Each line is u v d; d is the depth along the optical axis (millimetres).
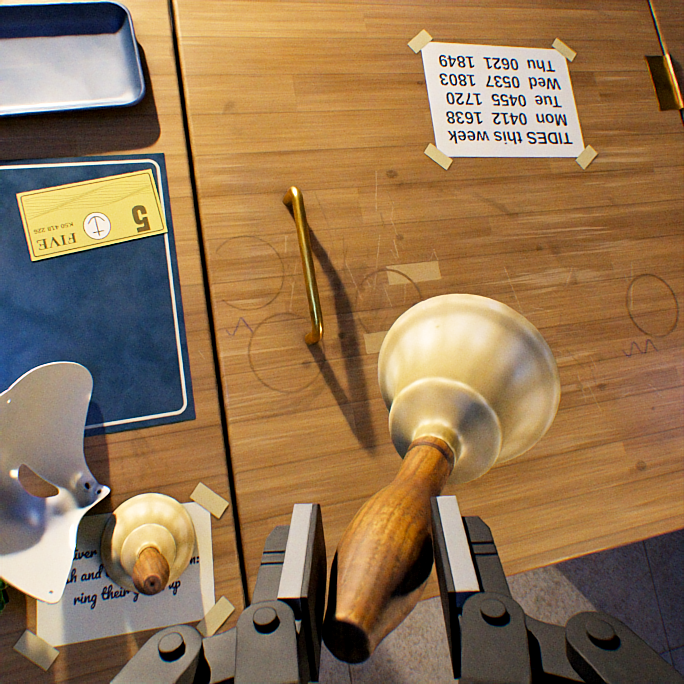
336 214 672
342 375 633
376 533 160
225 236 634
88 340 577
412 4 762
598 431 695
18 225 584
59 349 569
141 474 563
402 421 238
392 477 622
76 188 605
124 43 646
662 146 815
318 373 627
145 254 608
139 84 632
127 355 583
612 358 721
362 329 650
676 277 772
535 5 813
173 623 542
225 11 693
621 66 828
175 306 605
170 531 516
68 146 613
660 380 731
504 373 247
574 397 697
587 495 673
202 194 638
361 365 640
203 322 609
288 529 161
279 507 588
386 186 695
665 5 876
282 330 627
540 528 651
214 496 574
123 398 573
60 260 587
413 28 754
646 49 847
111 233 604
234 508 604
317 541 156
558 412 687
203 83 666
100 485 547
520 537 643
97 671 520
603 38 831
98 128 625
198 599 552
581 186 766
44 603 521
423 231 694
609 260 752
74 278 586
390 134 712
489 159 739
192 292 612
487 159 739
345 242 667
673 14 876
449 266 693
